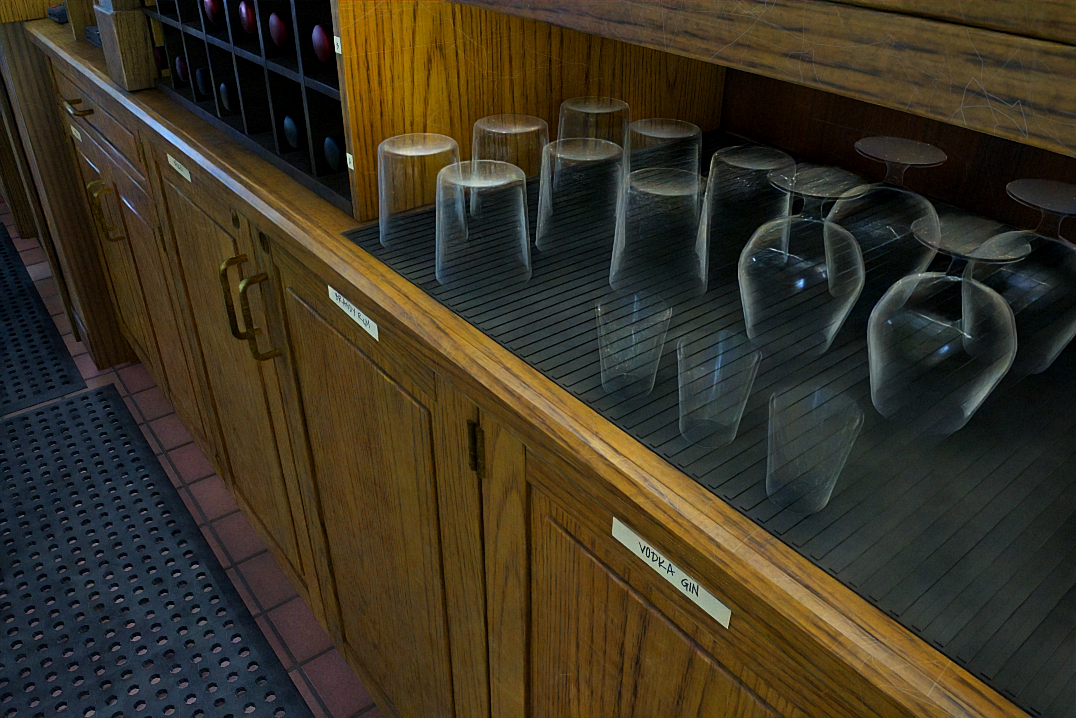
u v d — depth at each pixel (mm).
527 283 690
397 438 838
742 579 428
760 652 479
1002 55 265
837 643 389
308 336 960
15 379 2289
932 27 281
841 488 470
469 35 785
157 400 2207
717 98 1049
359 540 1070
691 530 454
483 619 811
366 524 1021
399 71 756
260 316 1089
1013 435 514
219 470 1715
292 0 770
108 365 2341
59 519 1794
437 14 754
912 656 373
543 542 668
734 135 1056
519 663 774
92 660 1490
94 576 1654
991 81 271
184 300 1455
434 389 723
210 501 1868
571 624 665
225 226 1111
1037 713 344
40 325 2534
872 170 923
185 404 1825
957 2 271
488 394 584
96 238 2120
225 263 1036
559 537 633
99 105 1554
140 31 1216
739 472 482
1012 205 810
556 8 432
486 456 683
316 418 1043
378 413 858
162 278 1566
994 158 809
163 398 2215
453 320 639
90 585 1645
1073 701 349
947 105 286
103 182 1743
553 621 690
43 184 2032
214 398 1558
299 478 1206
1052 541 433
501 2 466
